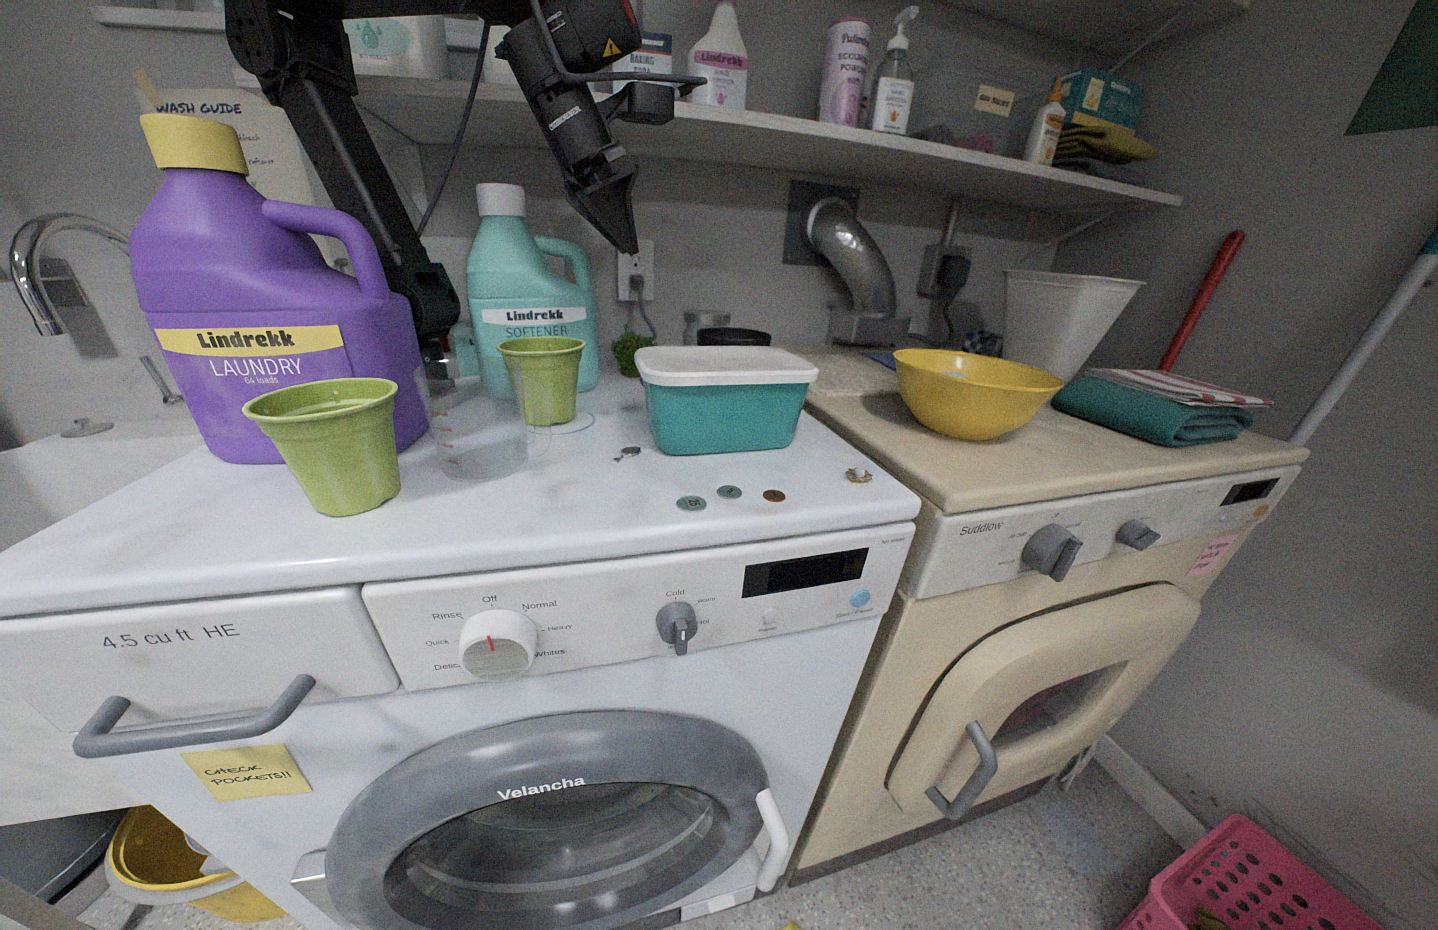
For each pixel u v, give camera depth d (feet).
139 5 1.808
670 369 1.208
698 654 1.246
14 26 1.629
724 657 1.281
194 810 1.066
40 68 1.709
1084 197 2.684
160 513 0.935
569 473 1.220
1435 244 1.698
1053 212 3.368
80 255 2.043
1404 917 1.886
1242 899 2.347
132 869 1.965
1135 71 2.809
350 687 0.976
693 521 1.031
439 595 0.921
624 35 1.038
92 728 0.767
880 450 1.509
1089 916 2.499
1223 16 2.264
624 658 1.151
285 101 1.210
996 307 3.657
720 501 1.116
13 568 0.737
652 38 1.898
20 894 1.749
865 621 1.378
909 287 3.370
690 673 1.278
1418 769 1.861
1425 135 1.730
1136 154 2.445
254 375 1.052
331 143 1.246
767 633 1.248
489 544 0.916
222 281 0.952
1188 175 2.612
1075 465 1.421
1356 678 2.062
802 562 1.141
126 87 1.820
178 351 1.000
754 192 2.787
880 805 2.249
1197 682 2.764
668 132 2.018
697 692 1.331
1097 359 3.311
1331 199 2.036
